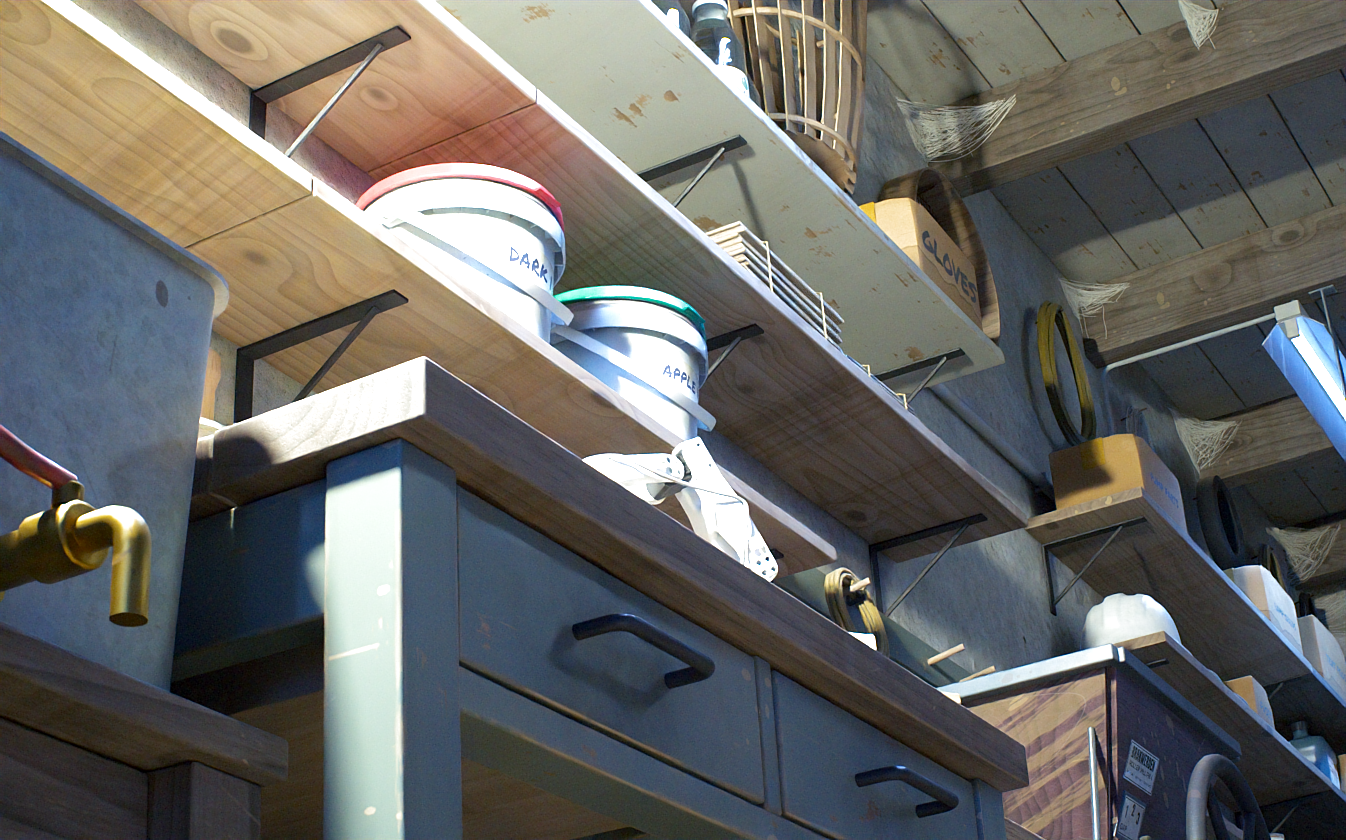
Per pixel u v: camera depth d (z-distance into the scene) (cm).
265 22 220.5
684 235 262.1
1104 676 263.7
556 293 272.4
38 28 168.2
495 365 221.9
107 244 116.7
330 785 114.1
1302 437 555.6
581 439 237.7
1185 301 490.6
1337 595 651.0
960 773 183.0
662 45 277.6
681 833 143.3
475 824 150.6
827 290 334.9
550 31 273.6
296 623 121.7
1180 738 284.3
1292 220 484.0
